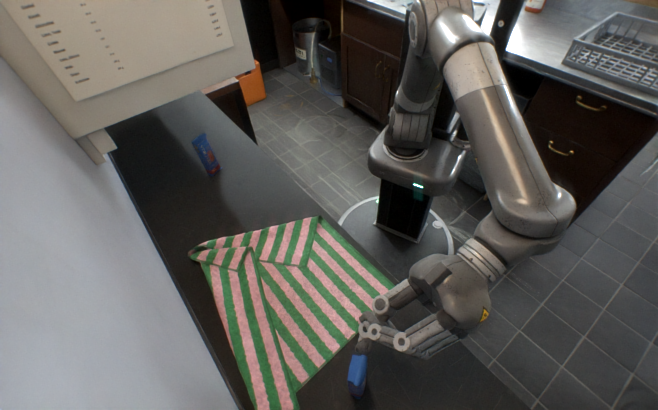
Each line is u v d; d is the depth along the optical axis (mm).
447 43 490
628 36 1455
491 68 453
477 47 463
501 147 419
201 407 330
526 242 390
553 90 1373
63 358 170
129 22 507
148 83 578
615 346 1449
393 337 405
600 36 1426
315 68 3068
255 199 770
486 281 408
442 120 1024
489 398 487
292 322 573
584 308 1565
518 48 1429
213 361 526
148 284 435
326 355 535
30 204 245
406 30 887
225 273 640
